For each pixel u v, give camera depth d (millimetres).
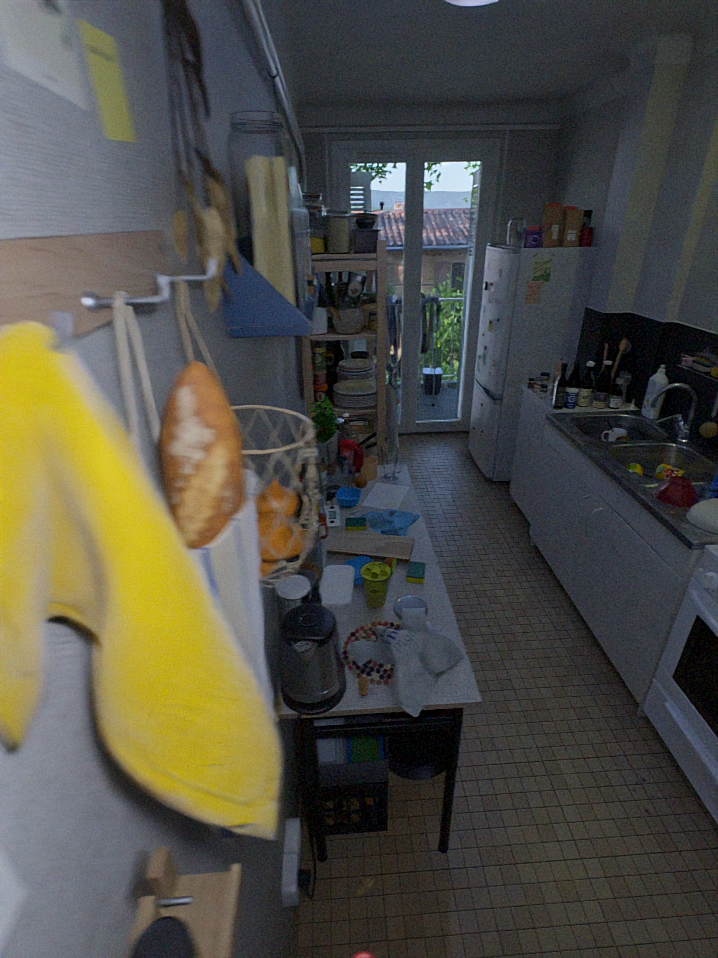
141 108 495
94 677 354
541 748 1866
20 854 267
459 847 1578
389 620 1428
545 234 2954
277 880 1137
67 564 259
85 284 334
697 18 2022
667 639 1779
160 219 537
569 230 2962
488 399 3533
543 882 1492
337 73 2670
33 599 226
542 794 1718
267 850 1024
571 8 1896
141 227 481
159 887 423
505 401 3409
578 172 3332
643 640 1887
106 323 364
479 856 1556
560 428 2473
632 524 1925
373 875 1517
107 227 407
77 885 321
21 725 233
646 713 1907
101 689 245
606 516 2110
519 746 1874
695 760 1647
